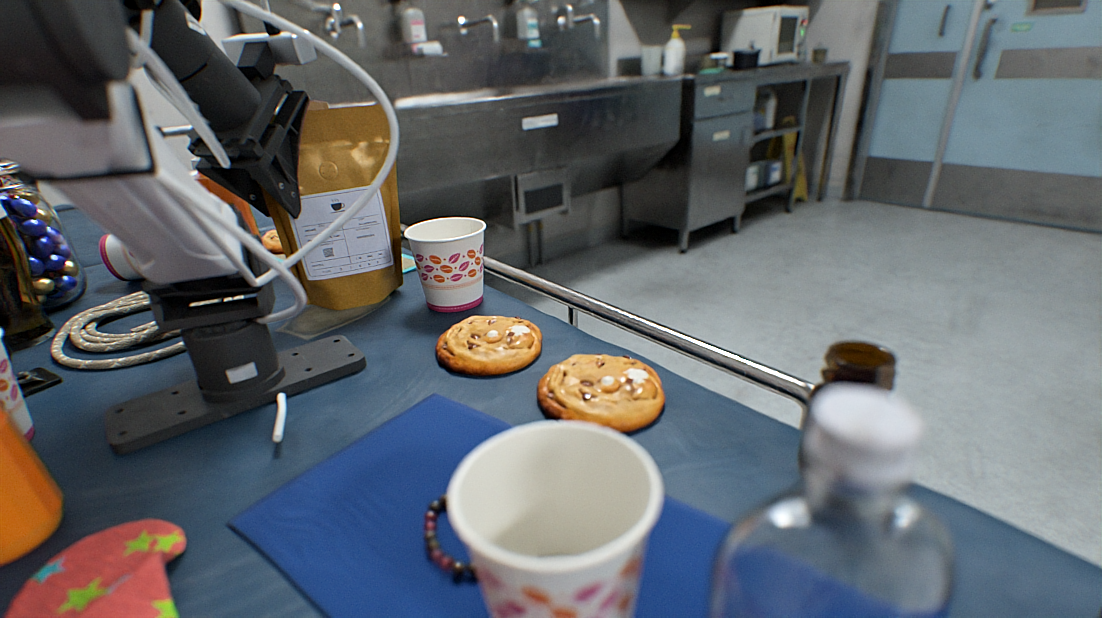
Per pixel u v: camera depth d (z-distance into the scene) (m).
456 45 2.330
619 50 3.001
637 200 3.243
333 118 0.586
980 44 3.192
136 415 0.451
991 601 0.280
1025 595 0.282
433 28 2.246
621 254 3.155
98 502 0.377
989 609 0.277
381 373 0.515
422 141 1.877
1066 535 1.269
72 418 0.472
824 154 3.849
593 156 2.392
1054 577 0.291
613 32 2.936
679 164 2.937
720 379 1.930
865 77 3.584
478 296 0.640
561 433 0.279
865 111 3.648
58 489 0.360
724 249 3.145
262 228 1.026
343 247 0.627
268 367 0.478
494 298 0.662
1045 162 3.145
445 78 2.345
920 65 3.438
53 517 0.347
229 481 0.390
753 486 0.361
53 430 0.458
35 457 0.345
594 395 0.431
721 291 2.614
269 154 0.518
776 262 2.920
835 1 3.585
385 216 0.637
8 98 0.242
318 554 0.325
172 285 0.422
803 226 3.458
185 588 0.311
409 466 0.391
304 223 0.603
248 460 0.410
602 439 0.272
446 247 0.587
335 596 0.299
